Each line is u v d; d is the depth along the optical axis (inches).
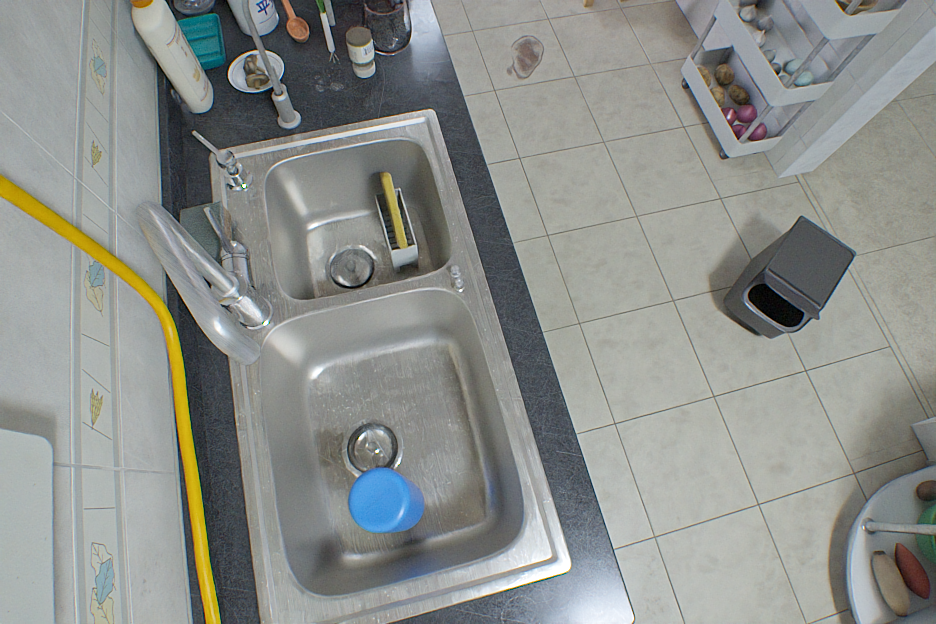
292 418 32.89
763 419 57.82
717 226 66.73
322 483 33.94
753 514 54.12
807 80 58.47
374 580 26.79
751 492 54.93
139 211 17.70
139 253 26.06
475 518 33.49
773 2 62.43
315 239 40.56
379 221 41.27
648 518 53.87
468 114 35.44
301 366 35.65
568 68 75.81
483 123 71.74
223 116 34.96
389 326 35.00
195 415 26.59
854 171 70.56
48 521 13.72
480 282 30.81
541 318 61.59
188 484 22.99
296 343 32.82
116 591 18.02
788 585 51.65
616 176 69.10
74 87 22.99
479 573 25.41
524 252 64.68
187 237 20.90
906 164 71.31
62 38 22.72
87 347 19.91
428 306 33.14
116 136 26.23
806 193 69.02
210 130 34.52
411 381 36.73
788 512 54.24
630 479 55.21
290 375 34.04
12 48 18.91
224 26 38.02
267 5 36.03
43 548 13.28
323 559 30.48
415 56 37.26
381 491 25.65
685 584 51.57
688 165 70.07
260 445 27.37
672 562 52.30
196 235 29.79
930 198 69.33
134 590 19.07
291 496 28.80
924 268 65.32
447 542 32.44
